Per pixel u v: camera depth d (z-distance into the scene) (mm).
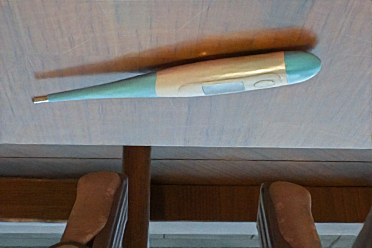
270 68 256
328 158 865
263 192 186
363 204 945
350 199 947
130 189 700
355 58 268
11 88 287
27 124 318
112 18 241
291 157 861
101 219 166
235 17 242
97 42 255
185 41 255
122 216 180
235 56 266
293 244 161
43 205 689
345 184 951
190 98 297
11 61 267
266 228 173
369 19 244
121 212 176
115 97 277
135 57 265
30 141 336
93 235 161
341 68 275
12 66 270
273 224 169
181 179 926
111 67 272
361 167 894
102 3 233
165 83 266
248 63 258
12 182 697
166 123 319
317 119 317
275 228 168
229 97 296
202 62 263
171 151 839
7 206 685
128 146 718
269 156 857
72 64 270
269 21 244
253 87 264
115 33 250
